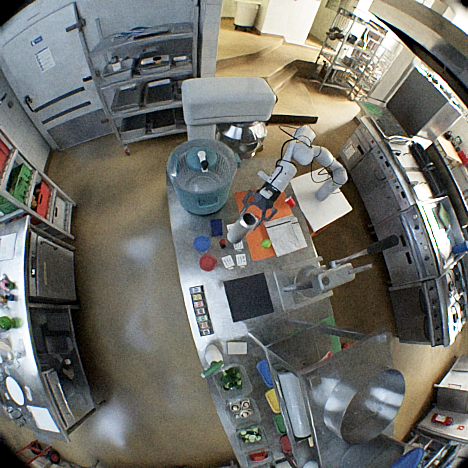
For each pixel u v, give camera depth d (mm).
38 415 478
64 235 1588
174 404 1423
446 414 1087
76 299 1515
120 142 1976
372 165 2011
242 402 788
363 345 367
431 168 1681
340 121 3109
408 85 1818
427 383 1727
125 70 1213
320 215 1387
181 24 1163
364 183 2219
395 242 387
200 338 923
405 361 1843
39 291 997
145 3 866
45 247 1188
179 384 1512
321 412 304
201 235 1039
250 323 985
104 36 1027
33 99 1116
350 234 2312
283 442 746
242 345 908
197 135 1254
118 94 1680
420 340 1497
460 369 1476
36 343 1111
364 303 2045
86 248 1774
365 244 2305
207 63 1547
